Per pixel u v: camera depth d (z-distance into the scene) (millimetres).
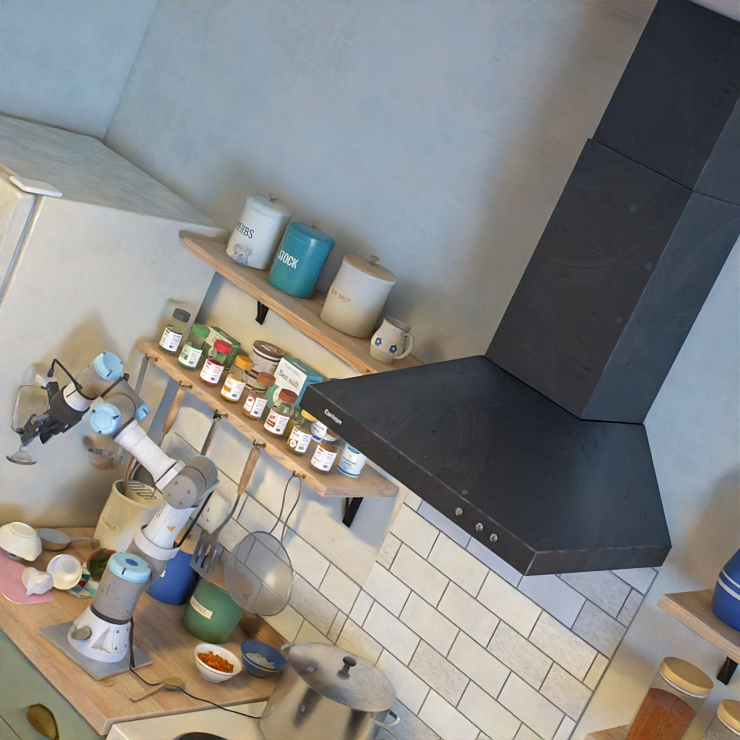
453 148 3351
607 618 3027
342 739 3148
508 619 3174
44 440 3423
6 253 3236
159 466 3157
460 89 3348
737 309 2904
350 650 3434
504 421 2834
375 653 3389
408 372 2949
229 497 3699
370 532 3433
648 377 2936
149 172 3965
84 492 3756
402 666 3339
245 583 3507
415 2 3442
